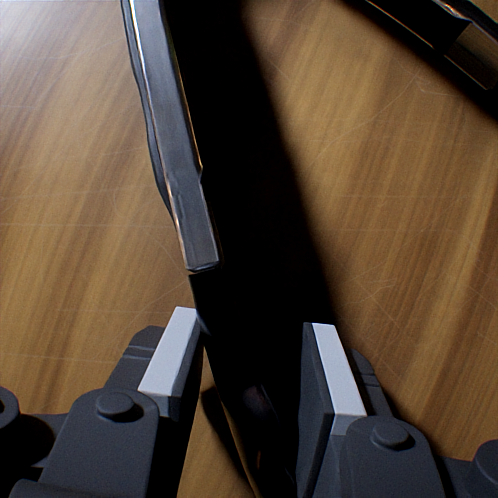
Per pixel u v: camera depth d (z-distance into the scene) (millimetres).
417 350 109
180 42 110
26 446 52
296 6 111
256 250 109
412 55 111
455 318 110
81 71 110
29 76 109
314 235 110
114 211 109
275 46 111
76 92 109
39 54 110
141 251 109
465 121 111
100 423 53
